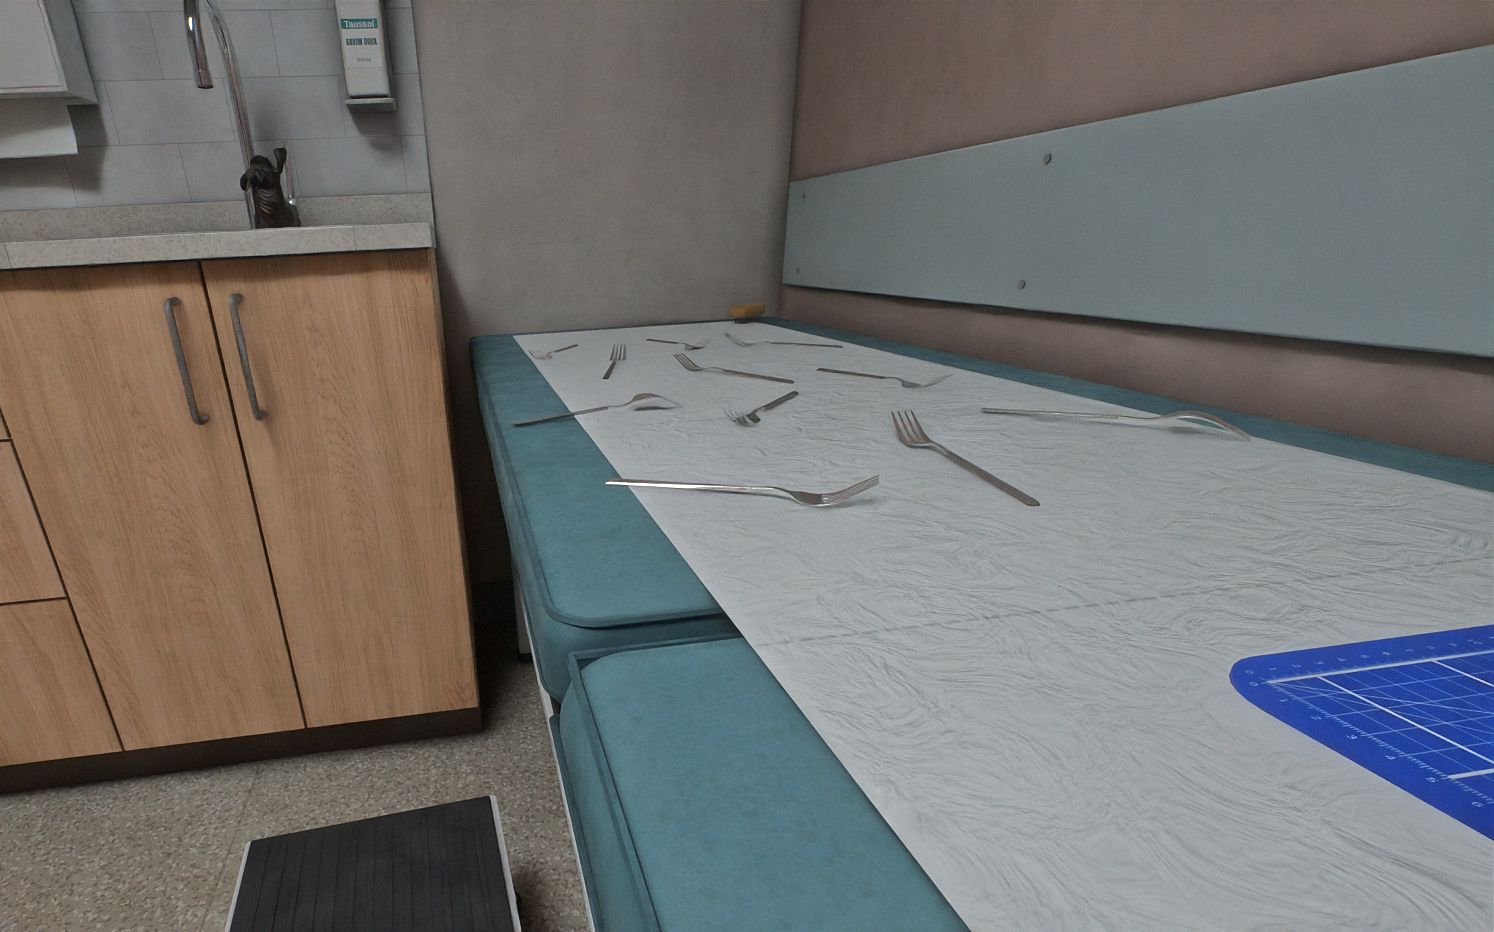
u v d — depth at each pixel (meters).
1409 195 0.510
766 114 1.385
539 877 1.016
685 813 0.216
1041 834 0.199
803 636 0.303
